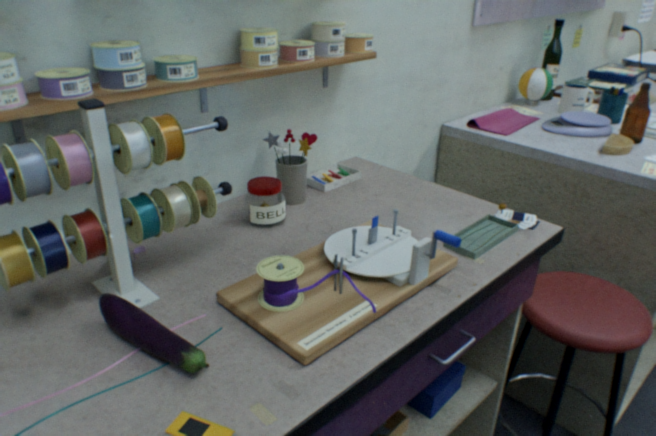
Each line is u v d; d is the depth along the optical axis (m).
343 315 0.799
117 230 0.821
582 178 1.488
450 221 1.140
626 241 1.456
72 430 0.628
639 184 1.388
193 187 0.947
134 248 1.011
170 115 0.829
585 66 2.489
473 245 1.042
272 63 1.068
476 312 1.008
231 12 1.065
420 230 1.100
